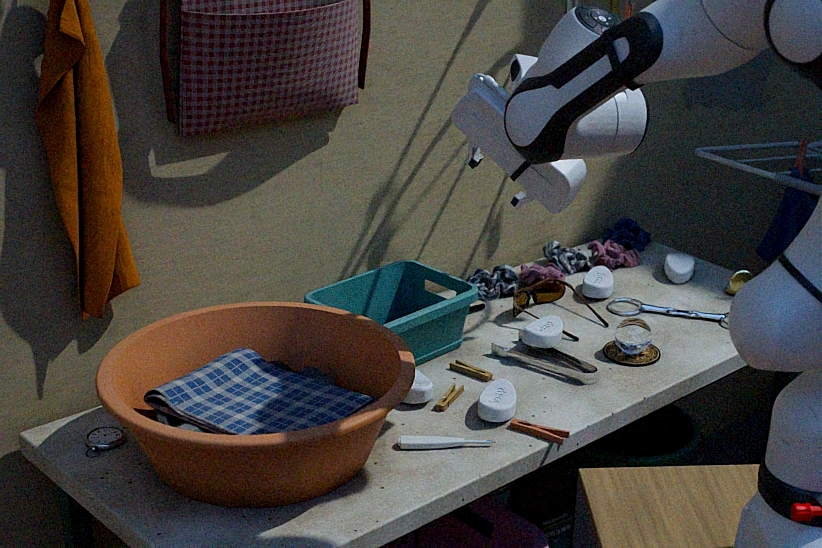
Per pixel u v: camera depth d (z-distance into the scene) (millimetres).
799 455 1372
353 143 1933
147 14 1613
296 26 1685
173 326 1708
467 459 1671
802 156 2368
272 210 1864
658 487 1634
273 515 1528
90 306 1661
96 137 1570
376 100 1937
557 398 1841
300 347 1778
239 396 1637
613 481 1641
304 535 1493
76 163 1573
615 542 1516
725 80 2594
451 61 2023
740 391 3095
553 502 2455
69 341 1692
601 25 1479
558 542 2229
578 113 1393
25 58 1518
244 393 1645
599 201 2428
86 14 1515
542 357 1961
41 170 1581
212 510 1530
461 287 1966
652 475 1660
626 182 2469
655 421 2410
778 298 1270
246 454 1460
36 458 1646
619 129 1476
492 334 2027
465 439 1719
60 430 1680
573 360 1930
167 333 1700
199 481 1509
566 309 2132
